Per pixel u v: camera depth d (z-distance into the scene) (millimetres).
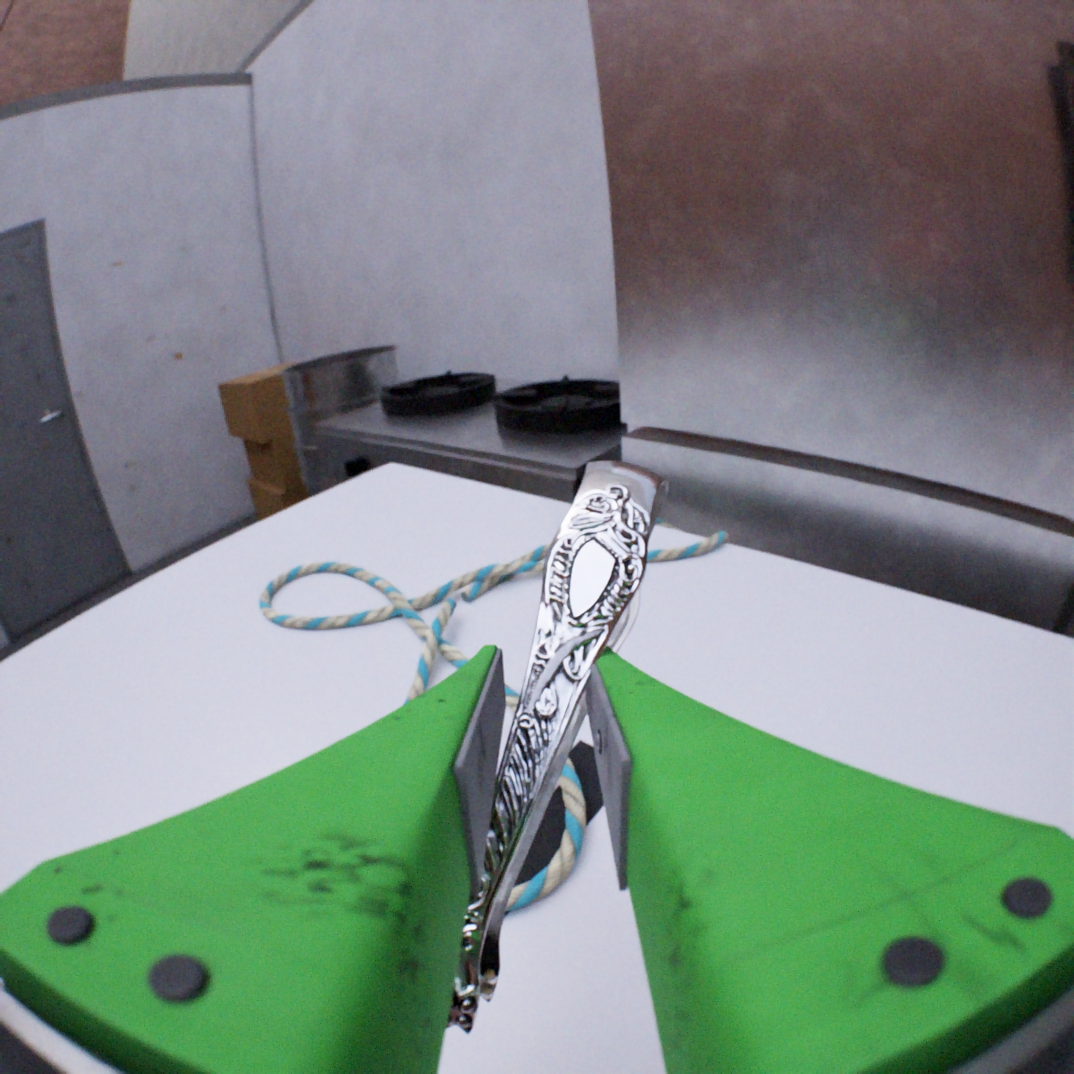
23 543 1759
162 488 2397
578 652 103
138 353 2093
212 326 2397
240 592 506
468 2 1126
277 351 2775
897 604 388
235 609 477
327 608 470
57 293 1613
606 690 86
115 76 3664
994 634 325
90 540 2090
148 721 329
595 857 237
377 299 2050
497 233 1546
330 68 1599
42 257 1472
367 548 574
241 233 2340
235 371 2594
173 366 2280
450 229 1653
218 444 2625
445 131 1461
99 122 1387
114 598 509
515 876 101
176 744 310
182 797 267
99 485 2084
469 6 1134
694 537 533
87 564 2093
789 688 328
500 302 1668
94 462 2035
